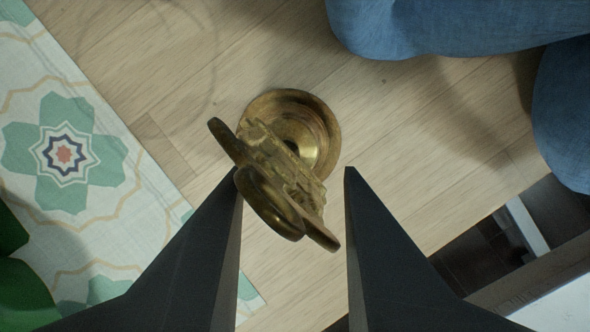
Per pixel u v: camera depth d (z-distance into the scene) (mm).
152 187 231
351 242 98
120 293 238
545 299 347
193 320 75
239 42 221
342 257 233
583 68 176
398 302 78
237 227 105
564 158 182
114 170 230
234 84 224
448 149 225
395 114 224
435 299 78
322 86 223
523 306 348
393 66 221
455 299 78
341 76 222
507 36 171
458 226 230
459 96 222
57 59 224
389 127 224
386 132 225
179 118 227
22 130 229
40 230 235
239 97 225
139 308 77
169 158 229
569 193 1170
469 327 74
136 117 227
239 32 221
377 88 222
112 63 224
